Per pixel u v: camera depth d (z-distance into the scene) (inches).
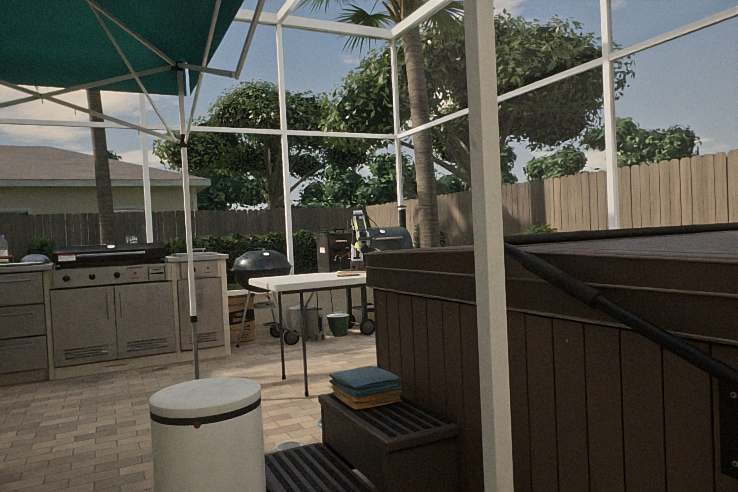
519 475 62.61
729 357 40.61
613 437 50.49
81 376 168.58
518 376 61.85
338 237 212.24
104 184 439.70
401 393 87.13
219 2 89.75
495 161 29.35
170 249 480.92
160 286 178.77
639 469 48.16
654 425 46.58
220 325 187.44
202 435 54.93
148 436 113.13
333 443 81.68
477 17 28.81
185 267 182.18
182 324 181.87
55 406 137.78
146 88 131.64
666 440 45.64
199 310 184.31
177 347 181.99
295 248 525.96
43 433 117.96
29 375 164.82
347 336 214.02
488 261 29.15
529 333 59.85
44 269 163.48
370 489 69.17
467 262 67.66
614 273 48.20
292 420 118.84
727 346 40.74
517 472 62.90
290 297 228.56
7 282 158.29
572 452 55.14
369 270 92.81
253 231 548.20
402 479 66.64
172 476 55.34
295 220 568.02
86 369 169.94
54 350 165.30
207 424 55.04
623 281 47.41
